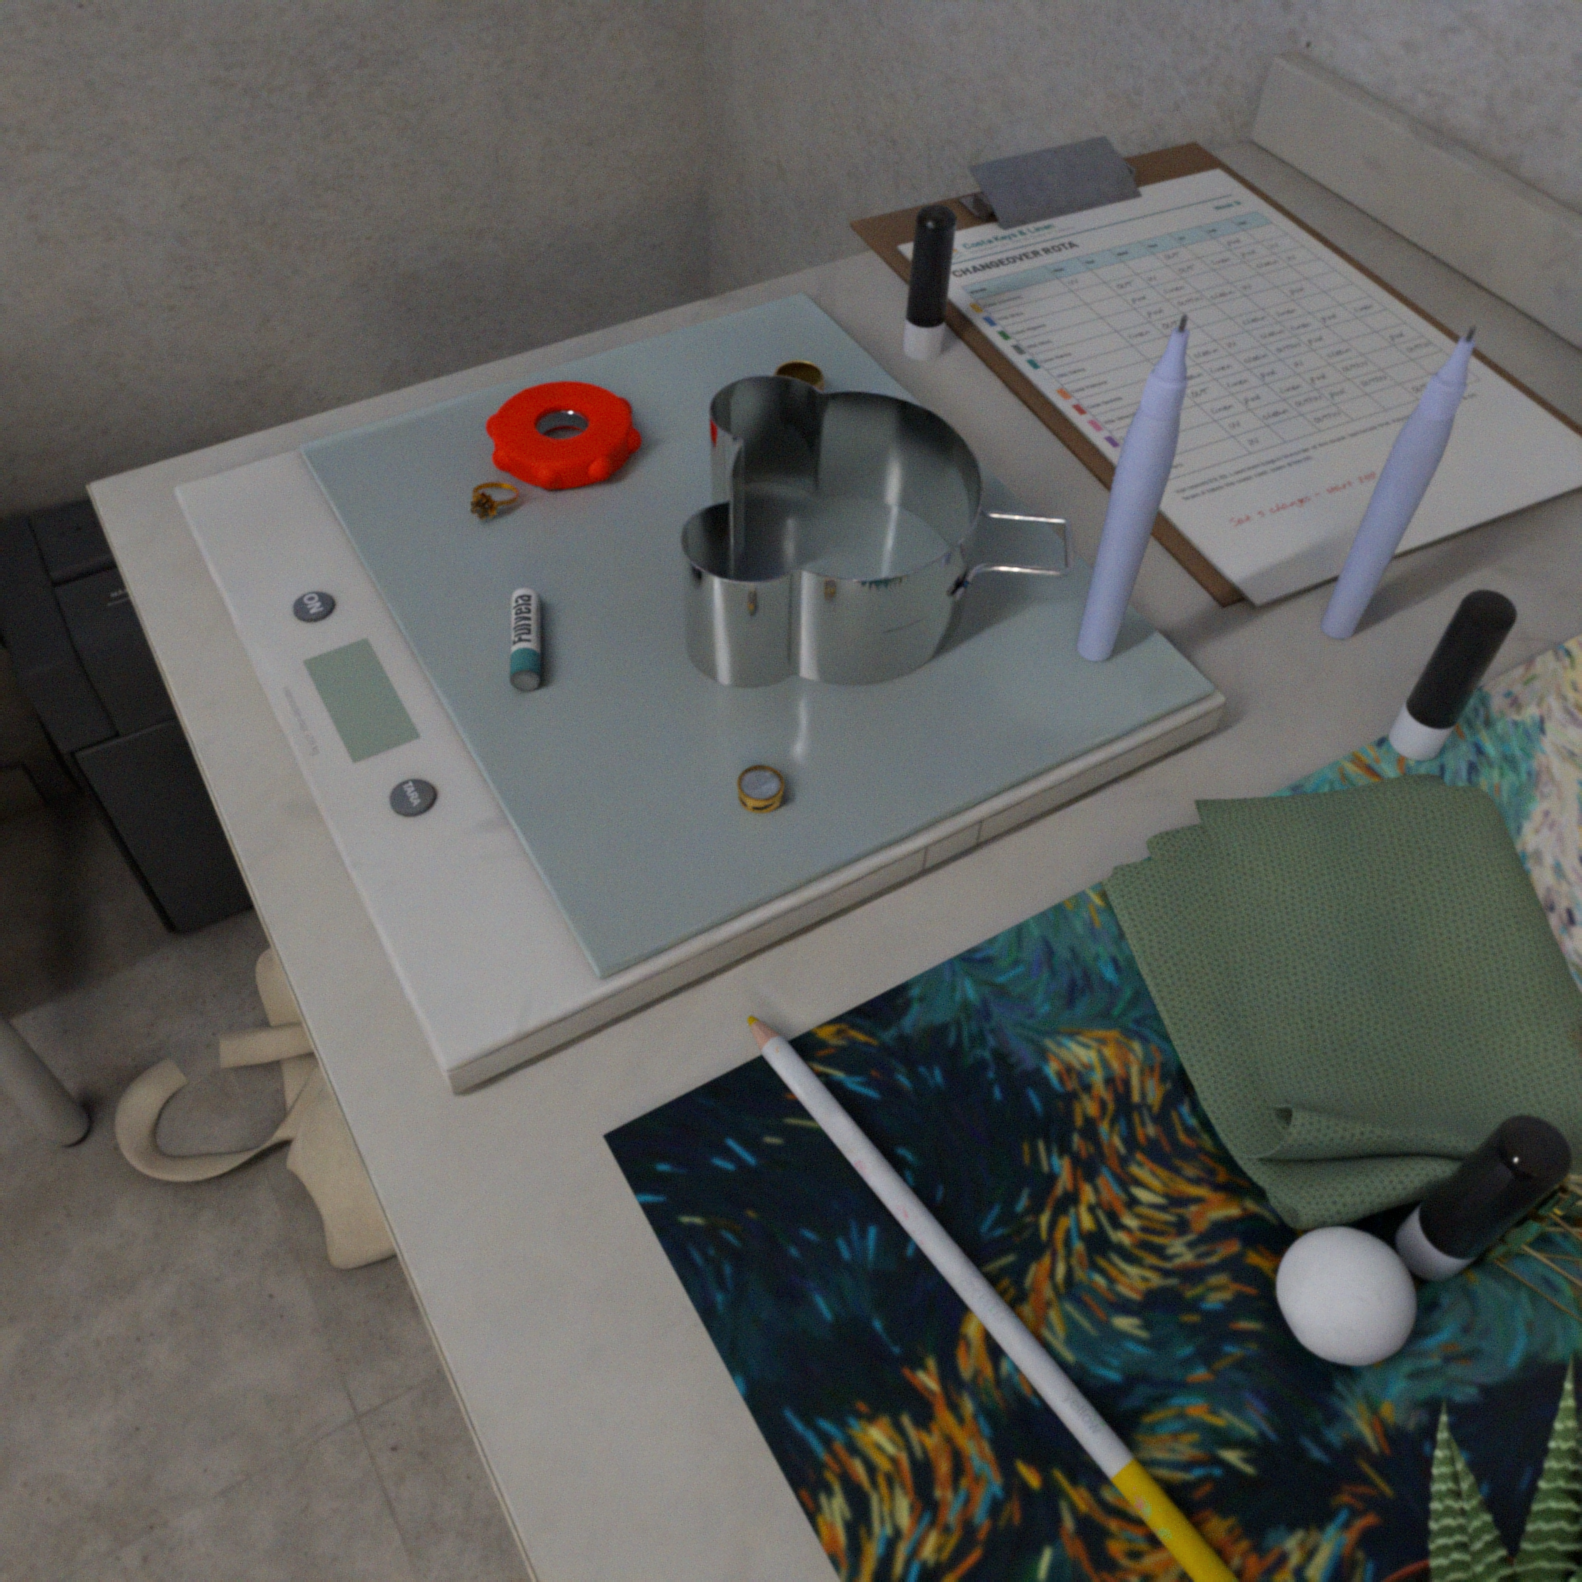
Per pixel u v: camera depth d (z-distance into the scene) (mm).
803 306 640
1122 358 657
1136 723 482
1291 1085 407
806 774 463
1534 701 525
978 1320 374
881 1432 356
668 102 1401
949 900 464
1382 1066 414
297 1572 1117
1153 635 509
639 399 592
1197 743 510
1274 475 604
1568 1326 376
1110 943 452
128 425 1344
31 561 1255
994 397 643
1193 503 590
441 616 506
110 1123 1359
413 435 573
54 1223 1294
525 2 1259
